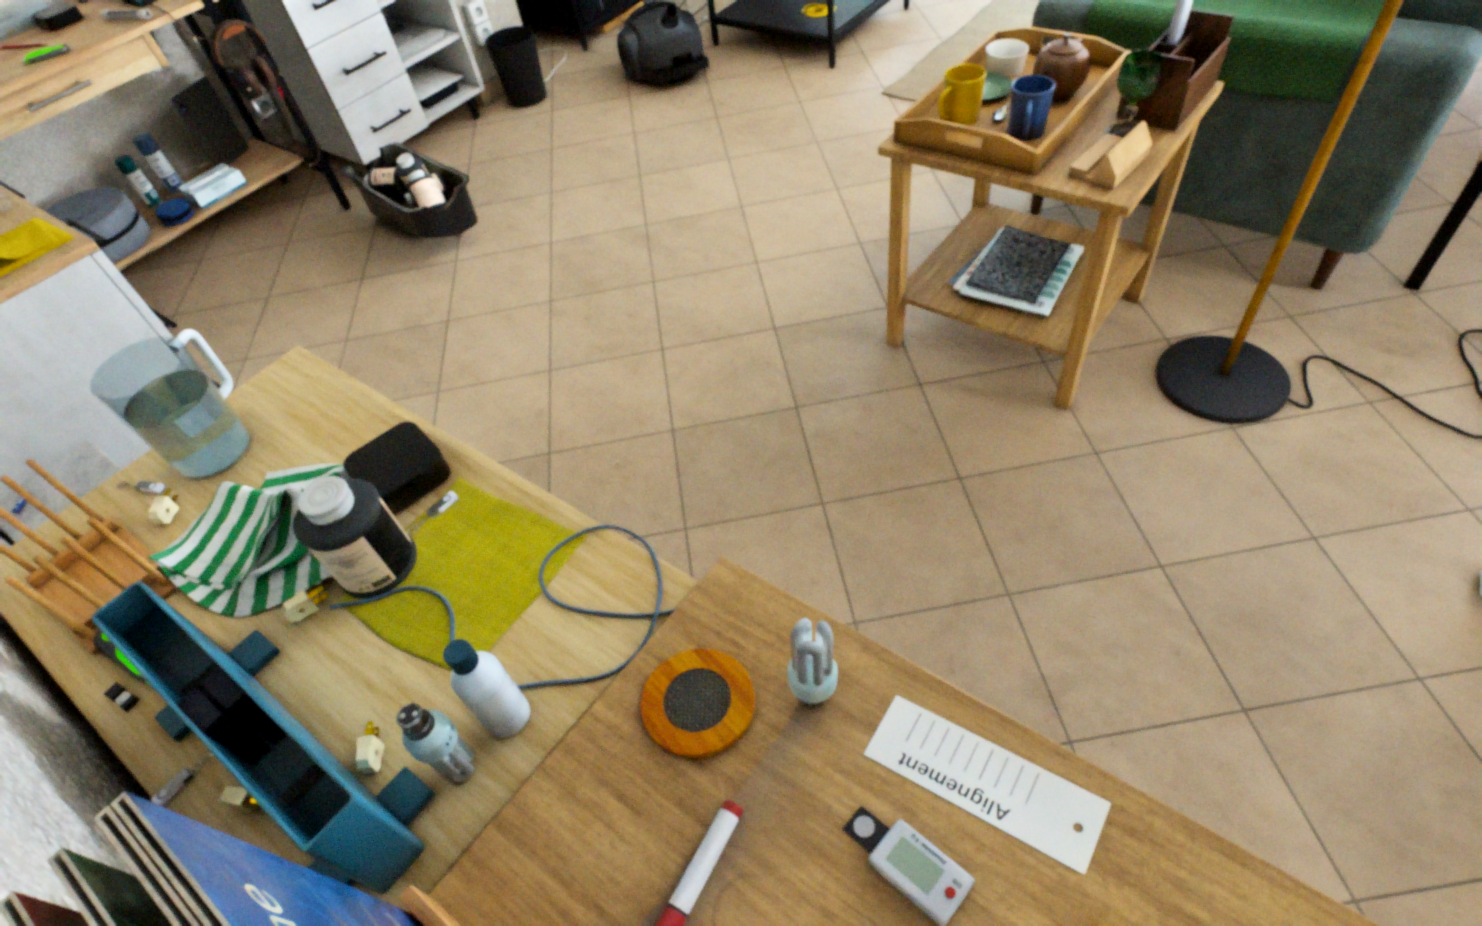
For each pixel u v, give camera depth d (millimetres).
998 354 2060
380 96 2863
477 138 3158
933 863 607
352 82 2768
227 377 1095
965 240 2118
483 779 751
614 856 655
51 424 1538
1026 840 623
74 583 856
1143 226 2311
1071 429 1878
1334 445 1759
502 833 678
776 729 705
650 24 3101
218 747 673
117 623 783
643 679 751
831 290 2302
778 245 2468
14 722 725
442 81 3129
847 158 2730
